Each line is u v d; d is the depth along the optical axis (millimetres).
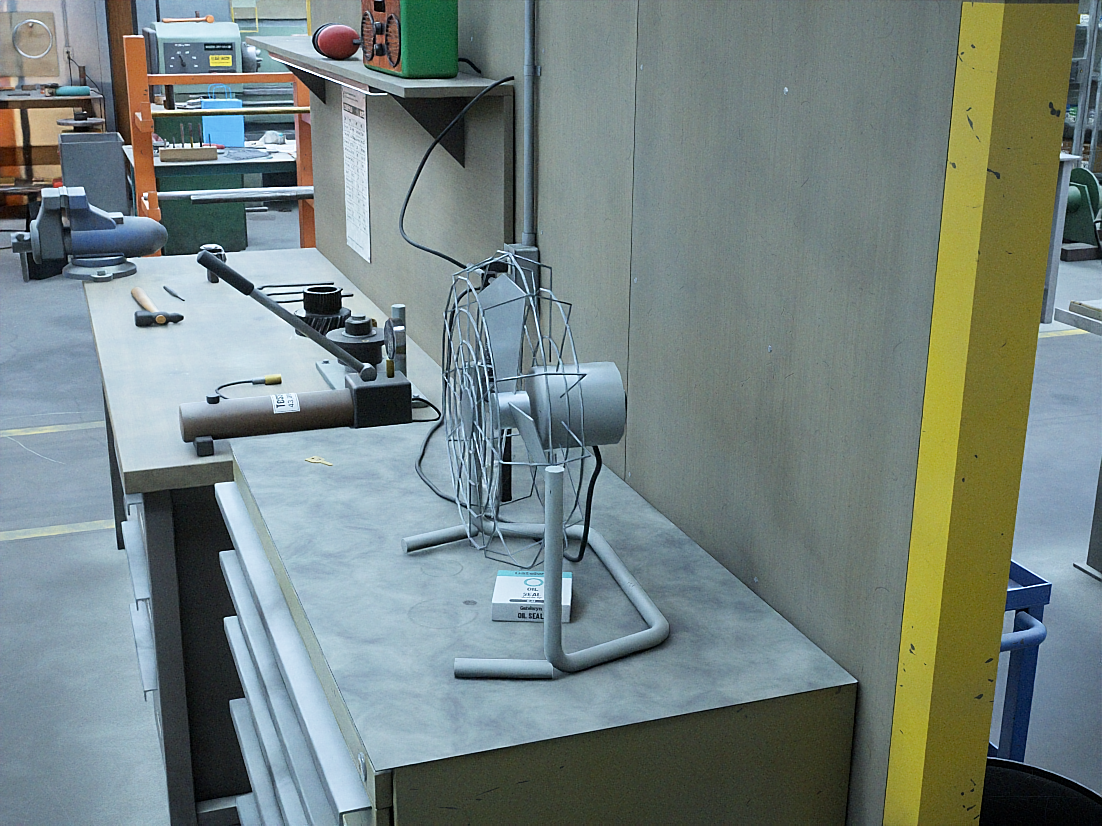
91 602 3958
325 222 4121
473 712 1477
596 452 1697
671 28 1845
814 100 1526
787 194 1601
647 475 2068
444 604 1727
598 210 2149
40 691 3472
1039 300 1324
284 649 1737
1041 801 1933
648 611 1667
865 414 1490
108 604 3947
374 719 1461
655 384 2008
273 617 1822
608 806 1482
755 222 1679
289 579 1826
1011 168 1269
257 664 1958
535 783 1441
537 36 2330
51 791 3052
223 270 2435
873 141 1426
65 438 5326
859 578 1534
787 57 1571
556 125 2286
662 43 1876
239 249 8516
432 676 1551
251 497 2114
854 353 1499
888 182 1408
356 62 2997
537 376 1636
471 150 2668
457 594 1754
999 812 1967
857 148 1455
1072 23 1245
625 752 1469
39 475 4938
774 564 1718
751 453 1747
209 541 2577
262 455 2247
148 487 2424
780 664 1585
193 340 3242
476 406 1597
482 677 1550
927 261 1358
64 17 10170
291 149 6634
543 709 1484
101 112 10338
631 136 2003
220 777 2727
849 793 1599
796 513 1653
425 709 1482
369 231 3563
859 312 1482
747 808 1549
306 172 6195
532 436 1540
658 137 1917
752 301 1706
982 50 1249
